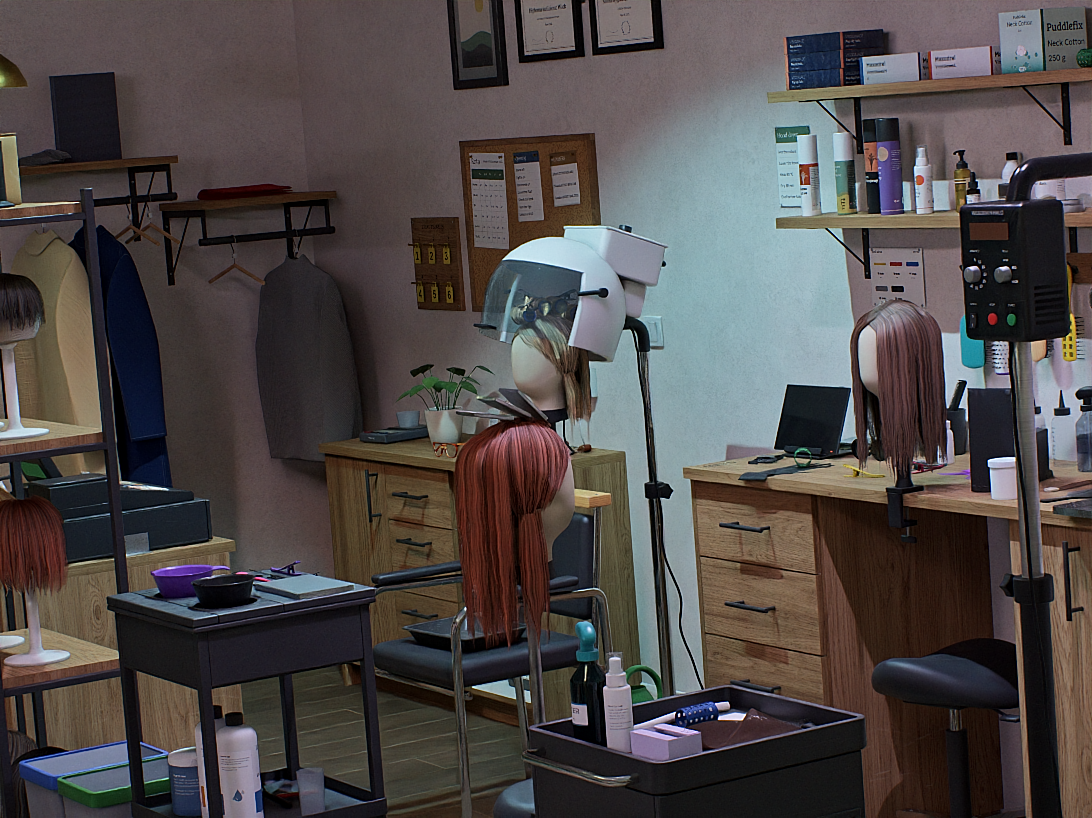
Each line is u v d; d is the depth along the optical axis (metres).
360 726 8.556
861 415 6.377
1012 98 6.688
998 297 4.857
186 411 9.622
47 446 6.260
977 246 4.888
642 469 8.239
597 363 8.377
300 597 5.523
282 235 9.434
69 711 7.144
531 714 8.320
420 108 9.090
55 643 6.629
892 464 6.274
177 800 5.719
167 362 9.575
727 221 7.729
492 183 8.737
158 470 8.963
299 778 5.967
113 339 8.827
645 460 8.220
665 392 8.089
